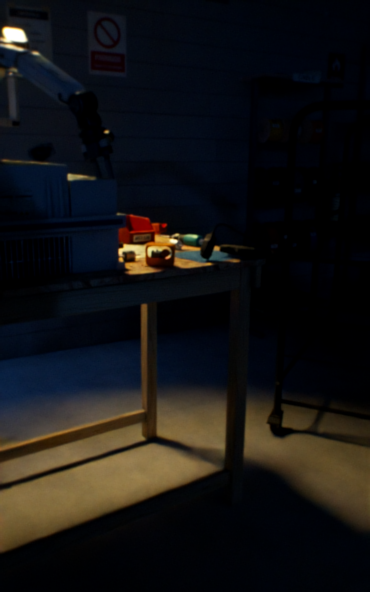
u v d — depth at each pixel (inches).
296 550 64.48
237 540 66.00
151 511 65.31
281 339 88.46
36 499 73.17
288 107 144.13
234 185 141.04
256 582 59.60
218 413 97.92
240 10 131.39
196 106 131.00
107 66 118.47
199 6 126.06
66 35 113.11
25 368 116.69
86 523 60.97
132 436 89.62
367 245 169.61
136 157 126.29
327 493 75.36
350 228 163.82
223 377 113.54
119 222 56.14
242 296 65.70
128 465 81.37
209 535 66.79
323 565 62.20
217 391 106.88
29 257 53.28
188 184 134.46
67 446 86.33
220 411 98.68
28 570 60.84
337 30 146.70
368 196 165.37
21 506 71.70
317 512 71.35
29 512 70.54
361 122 120.55
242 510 71.53
